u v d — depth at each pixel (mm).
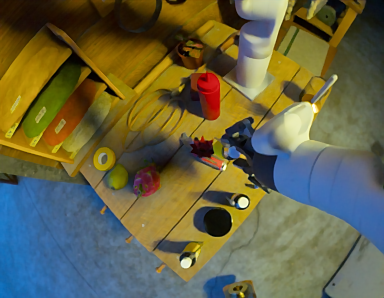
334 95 1401
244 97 566
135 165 558
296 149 182
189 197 517
